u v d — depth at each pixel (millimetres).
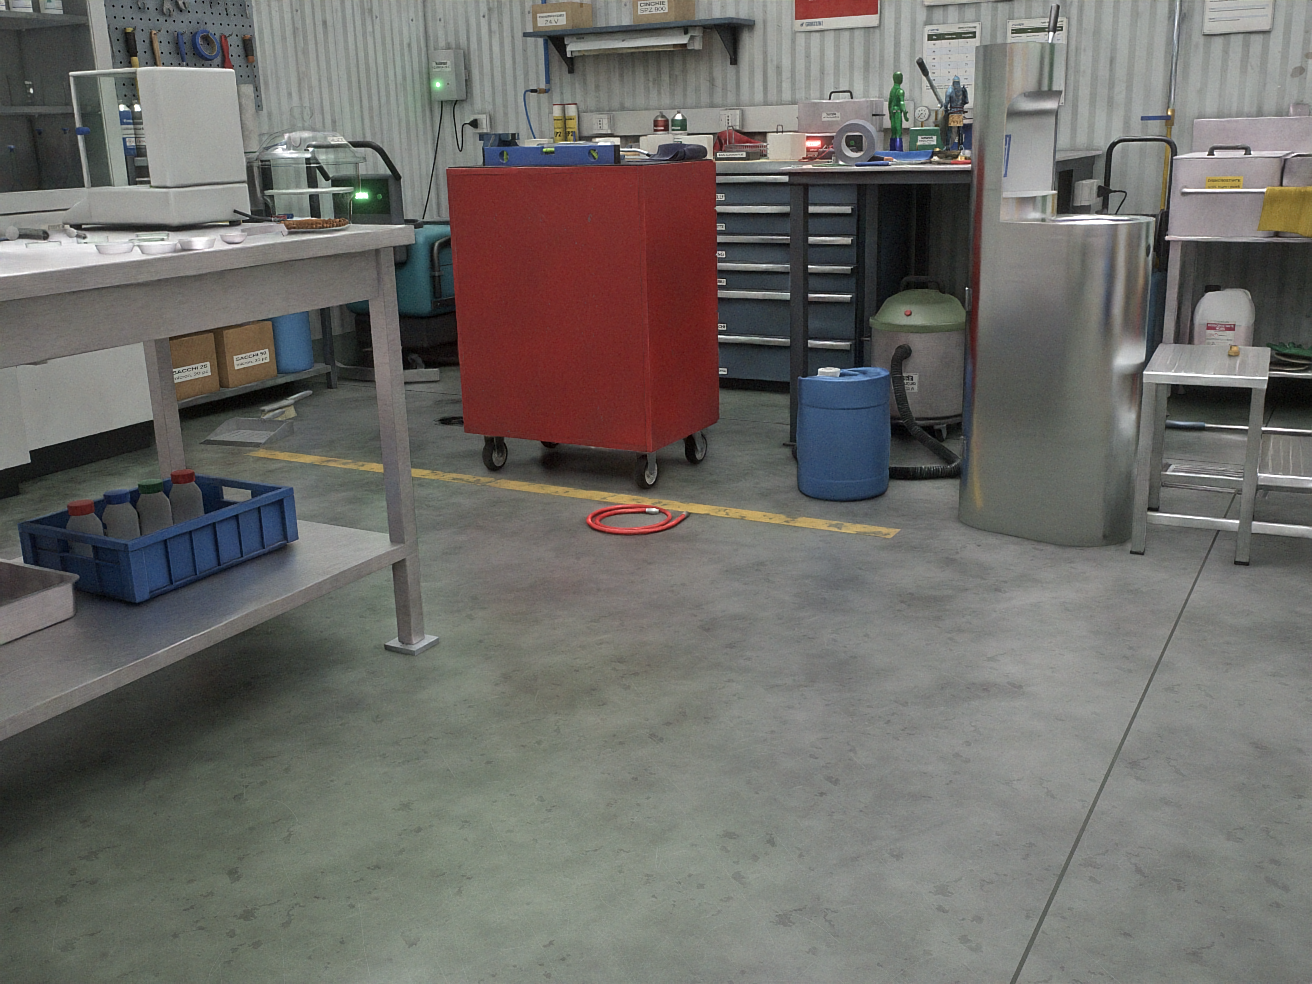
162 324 2047
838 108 4860
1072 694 2378
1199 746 2170
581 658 2607
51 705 1934
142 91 2434
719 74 5476
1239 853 1856
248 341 5047
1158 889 1776
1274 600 2801
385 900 1805
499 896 1806
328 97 5644
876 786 2072
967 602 2843
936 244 5214
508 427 3922
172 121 2451
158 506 2603
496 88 6026
